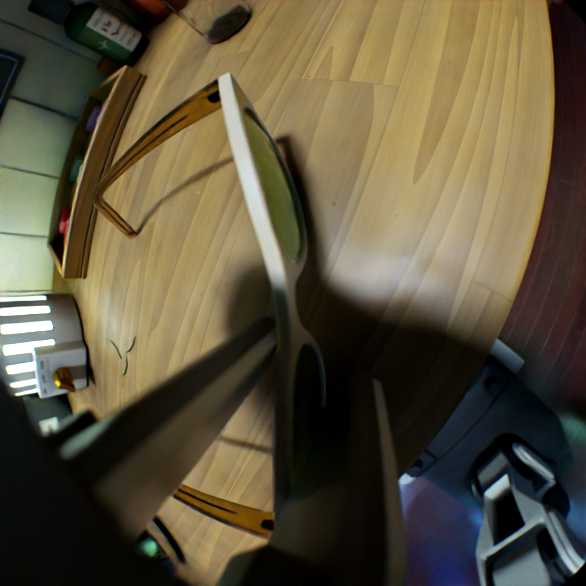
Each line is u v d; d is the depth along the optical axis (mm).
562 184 496
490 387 490
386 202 77
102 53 150
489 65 50
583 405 447
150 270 139
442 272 69
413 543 741
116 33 136
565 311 522
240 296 106
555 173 505
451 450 591
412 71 66
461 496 551
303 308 92
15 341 143
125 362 162
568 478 423
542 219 558
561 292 531
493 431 528
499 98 52
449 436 582
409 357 74
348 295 84
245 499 110
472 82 56
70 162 212
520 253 55
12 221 207
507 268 58
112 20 123
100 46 139
